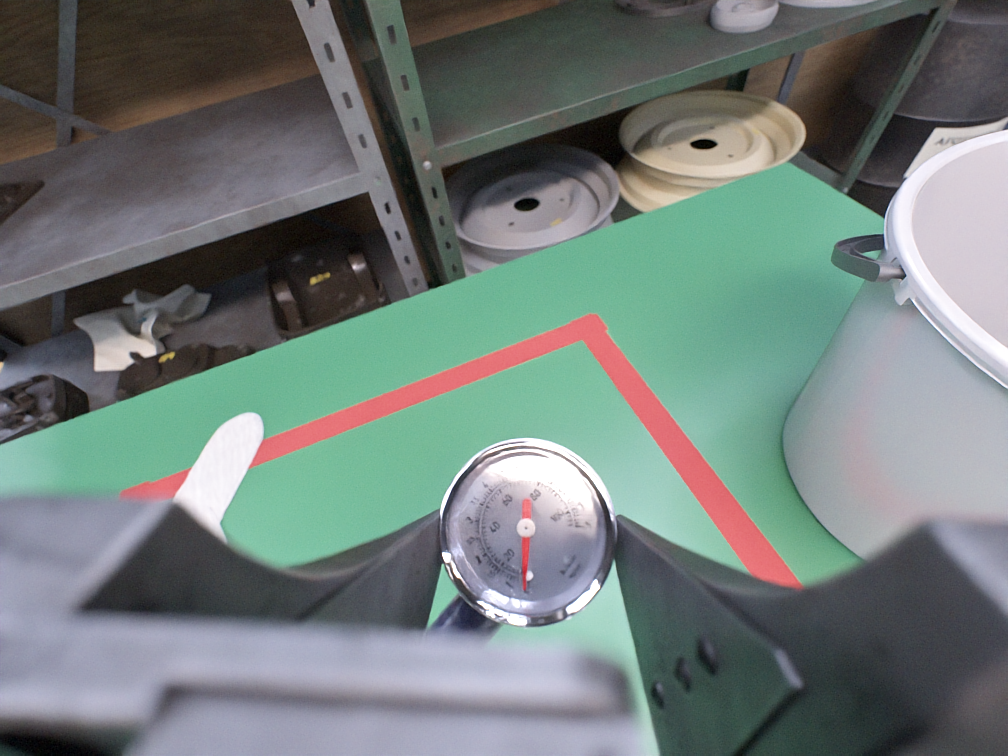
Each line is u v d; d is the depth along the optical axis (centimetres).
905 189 25.9
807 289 53.8
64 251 58.5
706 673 7.2
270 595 5.4
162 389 57.6
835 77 136.2
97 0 70.8
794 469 39.2
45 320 104.7
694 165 97.7
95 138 80.8
